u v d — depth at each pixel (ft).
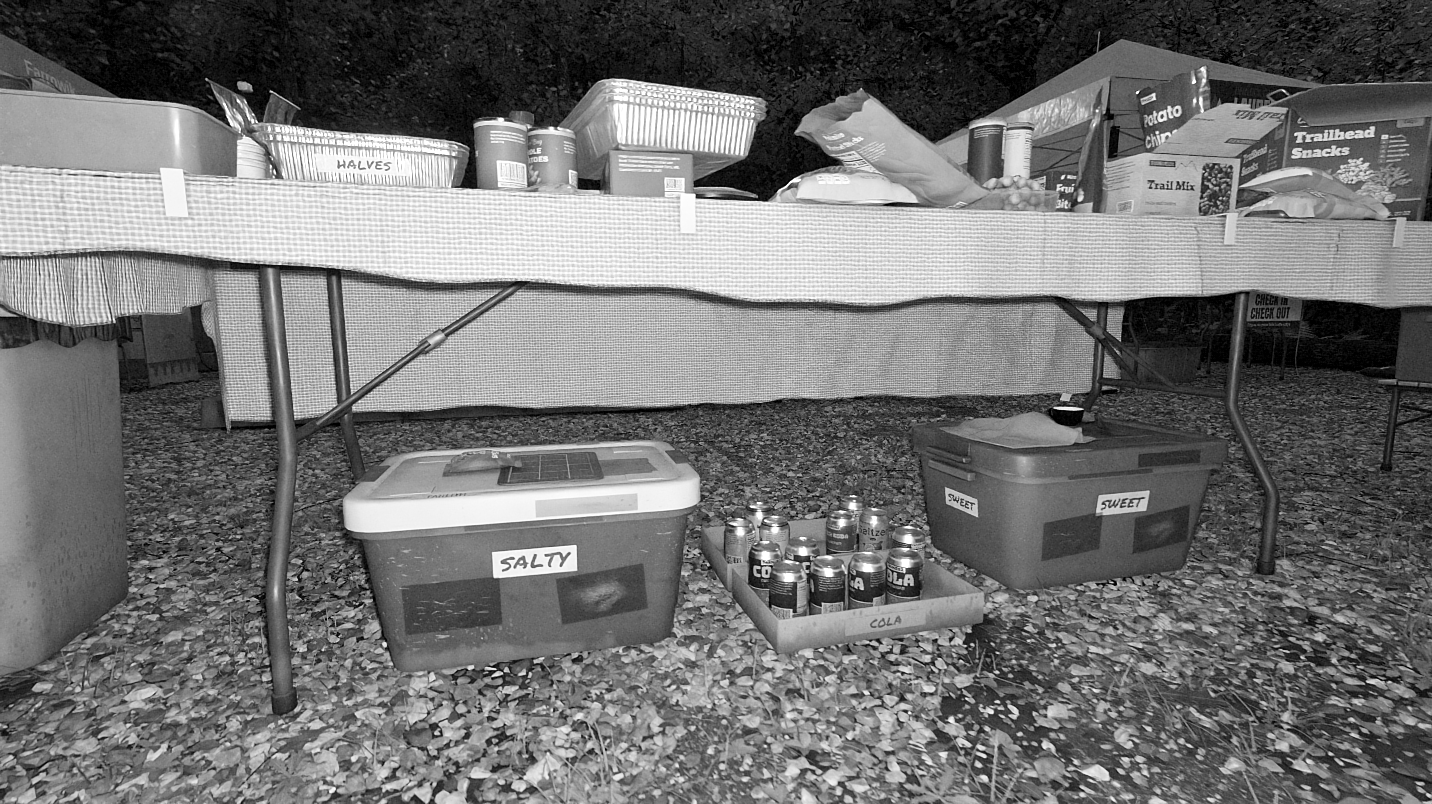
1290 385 17.429
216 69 67.990
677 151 3.382
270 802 2.805
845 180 3.536
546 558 3.720
